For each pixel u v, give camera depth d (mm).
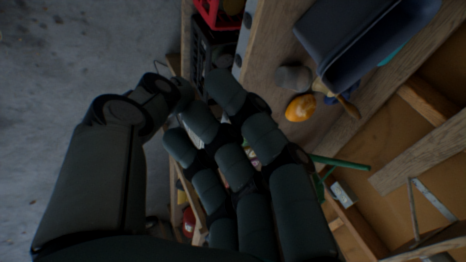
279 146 93
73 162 60
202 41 1076
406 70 776
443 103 786
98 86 1431
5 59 1152
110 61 1346
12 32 1088
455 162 834
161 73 1545
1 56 1139
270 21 490
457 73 773
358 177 1180
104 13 1162
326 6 482
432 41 706
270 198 98
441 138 747
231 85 103
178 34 1393
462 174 828
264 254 79
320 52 469
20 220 2096
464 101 775
